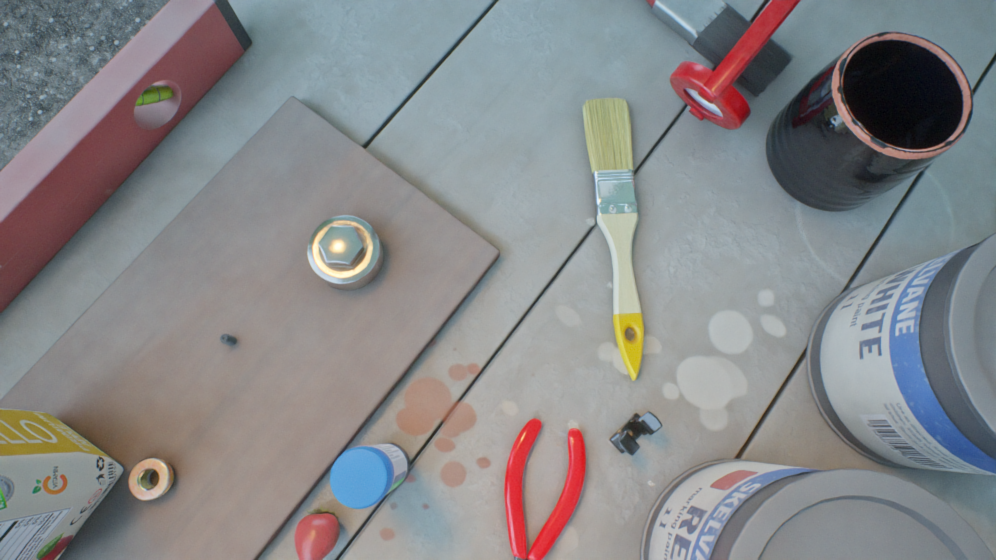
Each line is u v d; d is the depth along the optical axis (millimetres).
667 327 387
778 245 401
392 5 435
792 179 384
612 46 432
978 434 269
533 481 363
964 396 261
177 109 401
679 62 431
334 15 432
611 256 396
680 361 382
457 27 432
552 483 363
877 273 399
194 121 410
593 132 406
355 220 366
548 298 389
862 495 247
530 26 434
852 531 248
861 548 246
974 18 446
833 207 388
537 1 439
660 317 388
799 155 367
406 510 357
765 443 372
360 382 362
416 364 377
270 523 342
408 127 414
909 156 322
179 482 346
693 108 413
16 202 340
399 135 412
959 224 408
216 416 355
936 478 370
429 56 426
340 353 365
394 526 355
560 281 392
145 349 363
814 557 245
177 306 369
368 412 358
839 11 444
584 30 435
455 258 381
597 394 376
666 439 371
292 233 382
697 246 400
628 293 382
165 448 350
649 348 383
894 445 331
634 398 376
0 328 375
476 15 435
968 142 423
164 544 338
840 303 375
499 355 380
